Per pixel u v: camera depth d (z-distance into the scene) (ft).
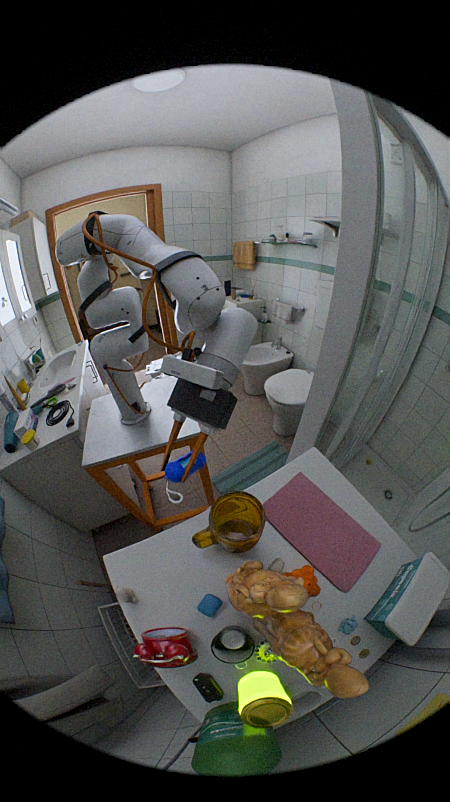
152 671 1.409
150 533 3.625
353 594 0.857
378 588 0.839
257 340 7.015
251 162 2.811
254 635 0.750
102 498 2.852
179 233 4.780
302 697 0.344
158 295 6.112
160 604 0.879
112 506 3.113
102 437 2.013
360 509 1.291
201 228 4.958
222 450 5.132
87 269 1.087
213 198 4.234
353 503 1.333
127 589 0.886
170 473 1.081
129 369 1.842
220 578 1.028
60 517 2.525
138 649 0.470
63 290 4.029
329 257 3.422
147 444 1.954
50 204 1.819
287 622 0.438
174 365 0.890
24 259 1.998
